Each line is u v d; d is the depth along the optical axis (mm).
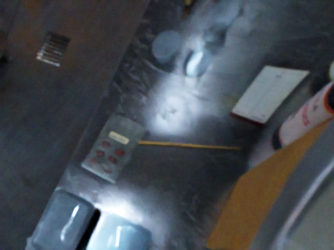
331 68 584
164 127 673
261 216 399
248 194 490
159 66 697
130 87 711
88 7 1767
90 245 686
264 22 646
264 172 462
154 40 710
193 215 629
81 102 1698
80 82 1718
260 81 624
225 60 656
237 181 613
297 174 91
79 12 1781
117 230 672
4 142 1815
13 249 1696
